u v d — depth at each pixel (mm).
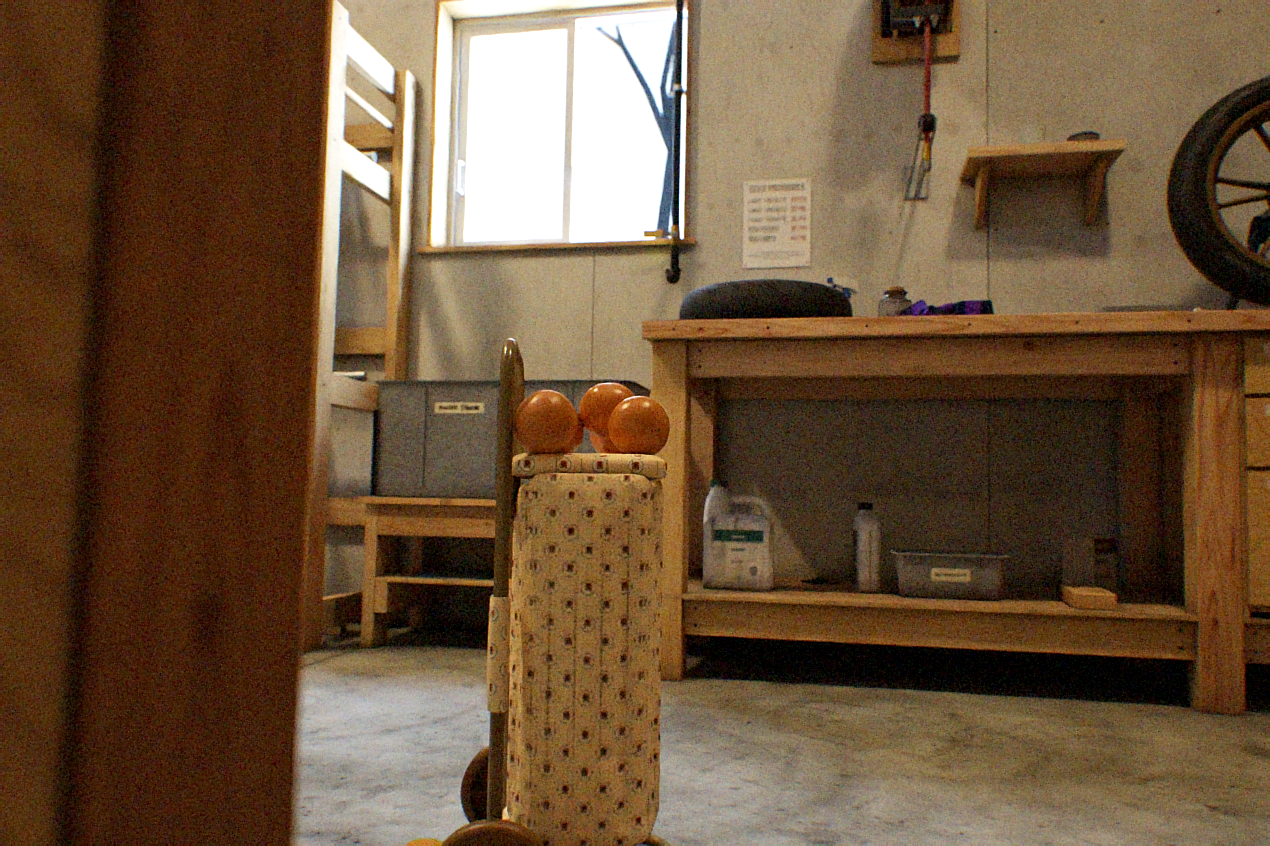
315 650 2586
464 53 3318
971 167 2698
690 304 2446
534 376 3039
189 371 240
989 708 2032
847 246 2865
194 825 243
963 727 1858
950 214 2810
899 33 2855
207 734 248
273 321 275
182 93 237
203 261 245
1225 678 2020
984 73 2819
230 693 257
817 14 2935
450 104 3290
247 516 264
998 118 2802
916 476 2777
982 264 2781
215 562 251
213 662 250
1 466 191
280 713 280
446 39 3254
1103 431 2682
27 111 197
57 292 205
